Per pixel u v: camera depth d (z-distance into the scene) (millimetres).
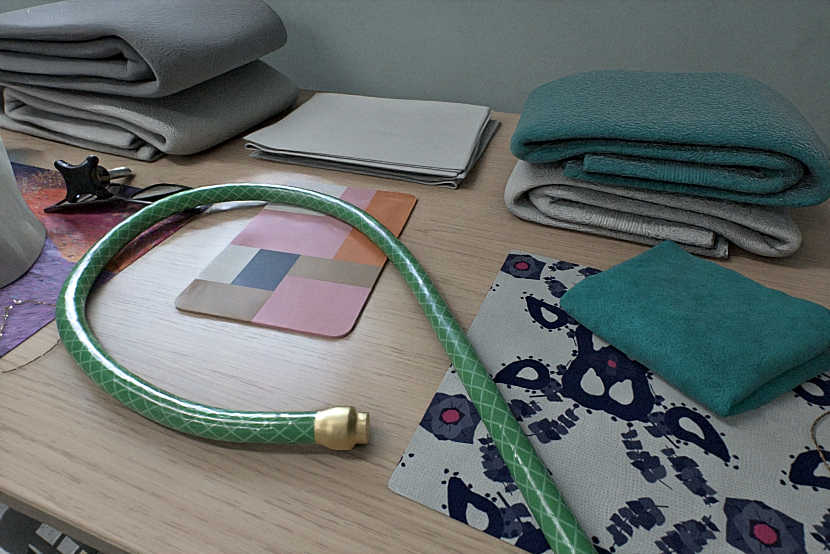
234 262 384
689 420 268
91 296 357
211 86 577
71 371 301
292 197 443
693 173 351
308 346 315
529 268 377
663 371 278
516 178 427
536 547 217
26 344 319
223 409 259
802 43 515
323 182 494
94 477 246
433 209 450
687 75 439
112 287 365
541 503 217
